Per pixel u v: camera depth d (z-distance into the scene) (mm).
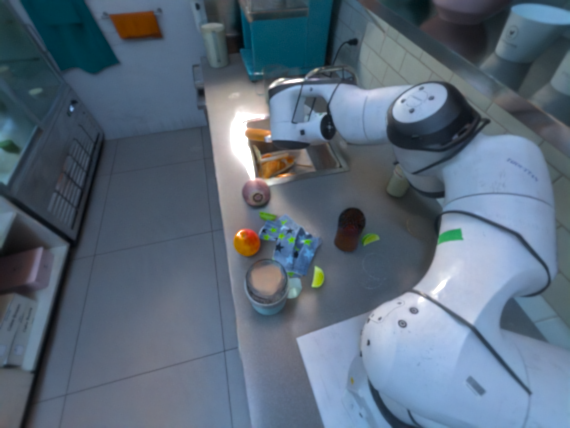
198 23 1591
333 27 1298
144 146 2377
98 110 2201
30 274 1400
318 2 1075
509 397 213
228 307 1512
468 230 287
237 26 1509
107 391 1269
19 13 1619
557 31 355
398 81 910
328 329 598
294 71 1284
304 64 1274
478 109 645
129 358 1354
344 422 498
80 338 1410
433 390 225
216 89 1256
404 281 677
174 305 1518
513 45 386
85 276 1623
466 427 226
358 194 856
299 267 677
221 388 1277
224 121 1099
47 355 1361
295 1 1130
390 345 245
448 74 709
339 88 533
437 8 502
